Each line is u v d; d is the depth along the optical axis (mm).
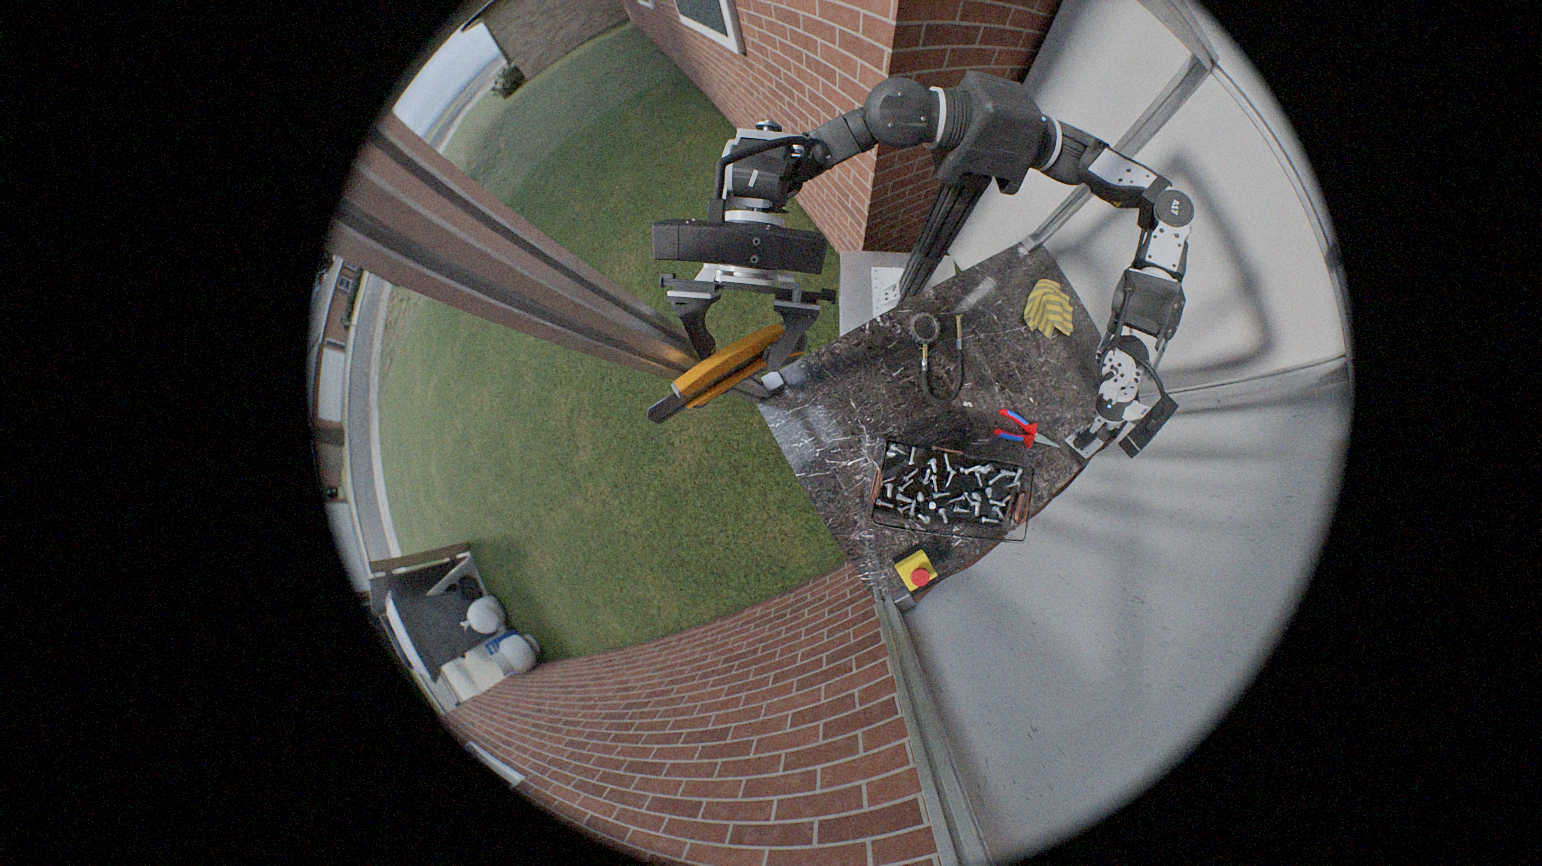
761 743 376
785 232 185
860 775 240
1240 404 266
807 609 1002
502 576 1195
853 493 602
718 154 1739
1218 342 418
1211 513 202
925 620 477
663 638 1169
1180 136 269
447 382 1485
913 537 582
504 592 1166
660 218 1646
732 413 1423
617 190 1722
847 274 1033
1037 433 597
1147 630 159
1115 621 210
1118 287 277
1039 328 654
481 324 1570
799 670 642
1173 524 257
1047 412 623
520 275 85
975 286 680
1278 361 219
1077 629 247
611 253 1612
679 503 1344
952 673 311
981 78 259
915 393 637
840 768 267
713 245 178
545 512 1315
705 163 1726
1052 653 240
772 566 1288
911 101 279
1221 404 326
